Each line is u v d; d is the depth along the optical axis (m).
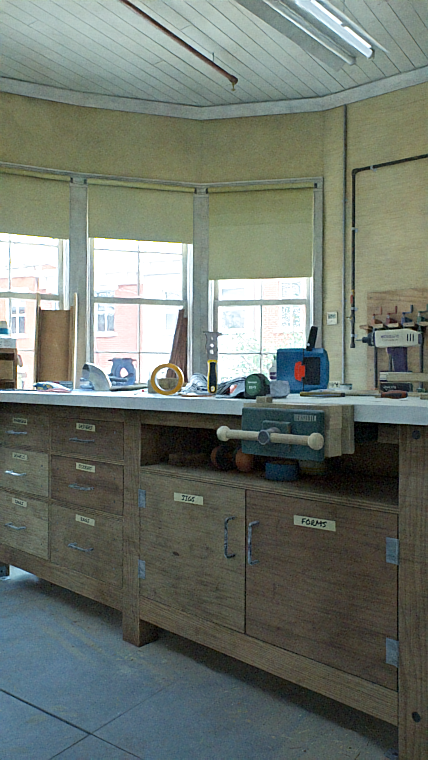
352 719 1.664
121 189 4.987
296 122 5.049
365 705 1.511
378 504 1.489
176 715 1.678
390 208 4.677
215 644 1.853
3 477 2.734
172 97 4.974
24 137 4.778
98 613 2.403
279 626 1.690
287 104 5.022
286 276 5.015
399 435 1.452
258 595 1.741
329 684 1.581
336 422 1.376
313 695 1.788
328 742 1.558
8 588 2.688
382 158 4.716
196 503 1.911
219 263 5.124
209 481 1.874
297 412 1.388
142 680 1.871
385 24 3.954
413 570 1.427
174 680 1.872
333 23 2.994
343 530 1.555
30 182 4.756
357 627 1.526
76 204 4.916
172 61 4.417
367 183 4.785
